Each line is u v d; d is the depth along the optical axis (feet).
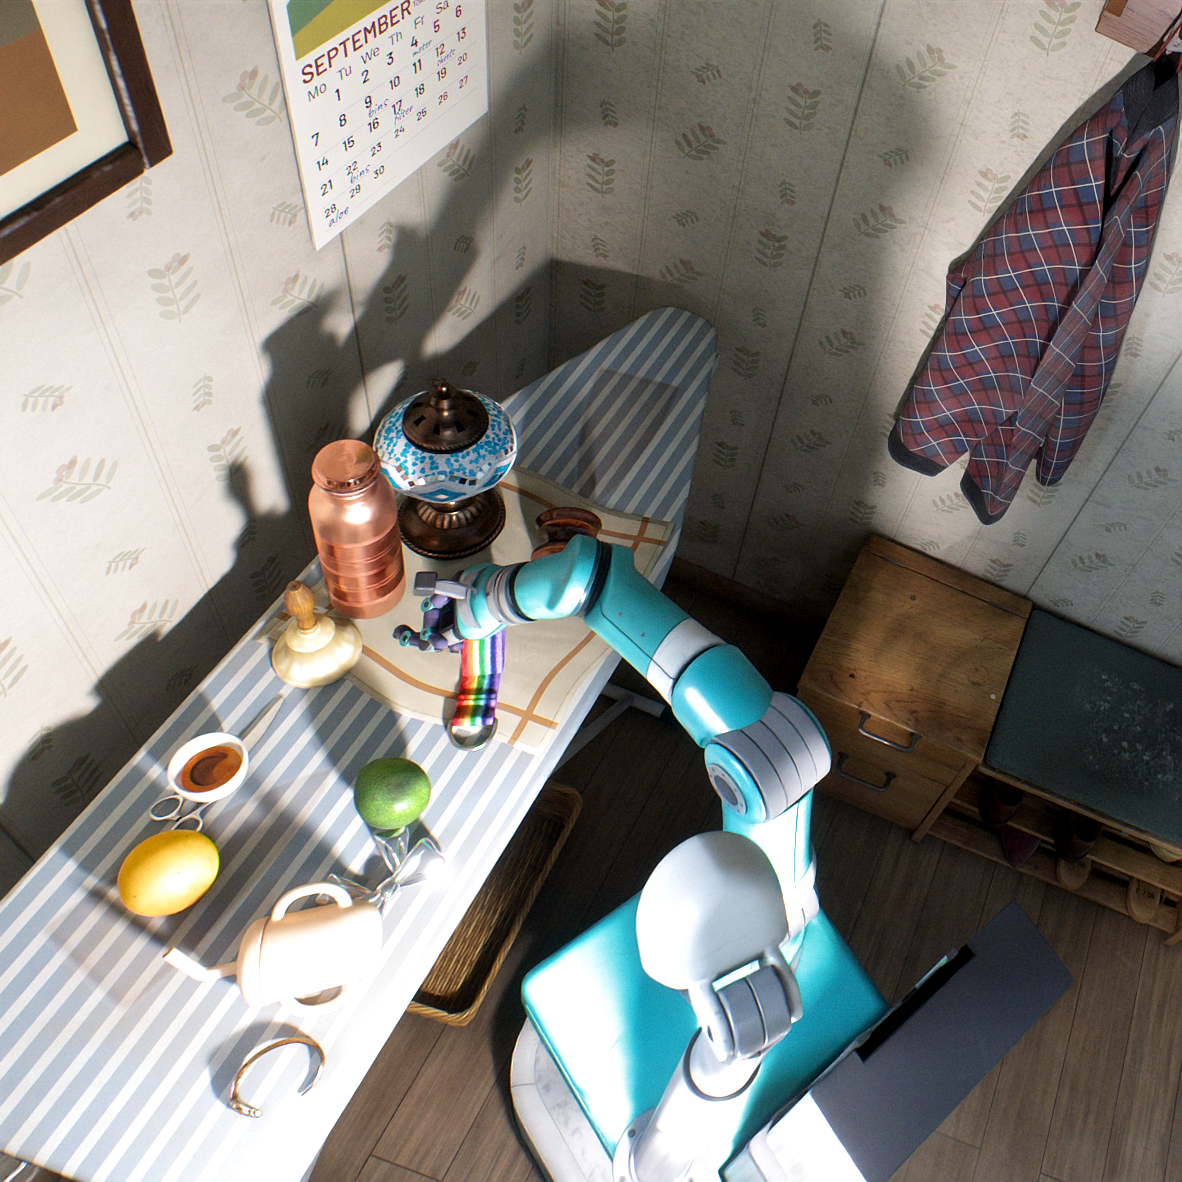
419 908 3.631
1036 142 4.625
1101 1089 6.483
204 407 3.673
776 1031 2.193
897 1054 2.955
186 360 3.492
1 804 3.555
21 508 3.105
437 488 3.986
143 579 3.753
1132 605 6.600
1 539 3.084
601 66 4.921
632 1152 3.646
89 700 3.754
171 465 3.639
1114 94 4.244
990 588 6.705
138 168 2.905
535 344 6.142
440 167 4.429
